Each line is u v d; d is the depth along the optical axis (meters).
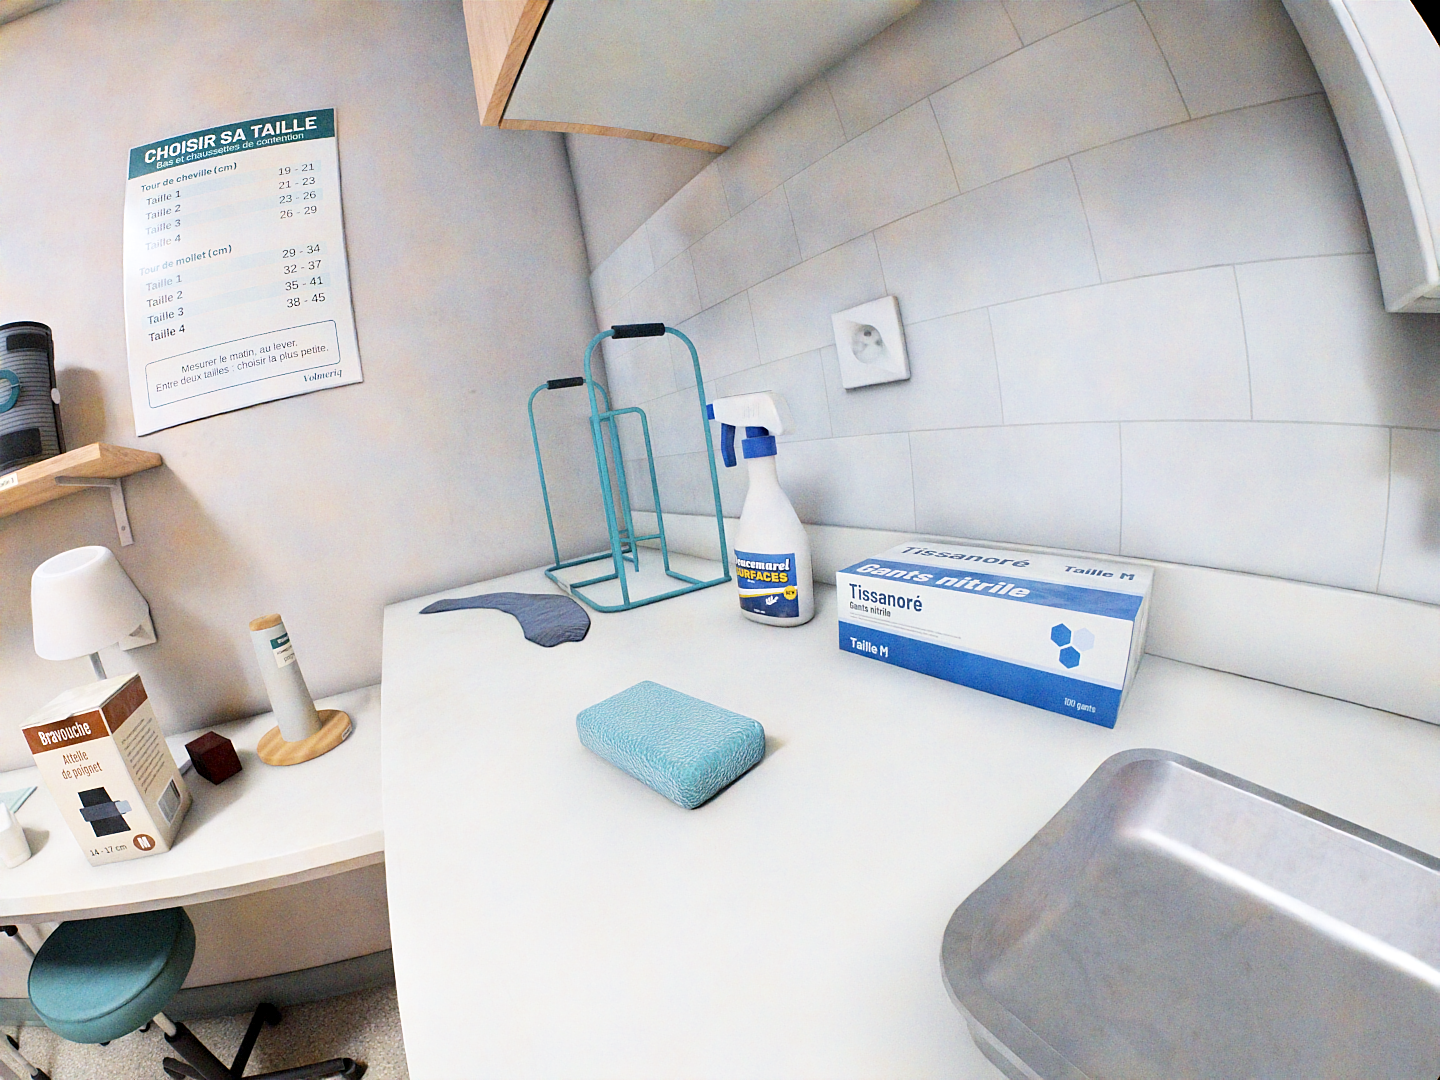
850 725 0.288
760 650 0.428
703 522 0.783
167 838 0.424
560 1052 0.126
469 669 0.507
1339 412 0.089
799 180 0.436
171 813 0.456
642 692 0.335
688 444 0.783
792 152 0.427
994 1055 0.077
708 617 0.536
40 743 0.345
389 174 0.765
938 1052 0.092
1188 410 0.189
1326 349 0.087
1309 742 0.097
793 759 0.270
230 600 0.767
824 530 0.551
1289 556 0.136
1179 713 0.176
